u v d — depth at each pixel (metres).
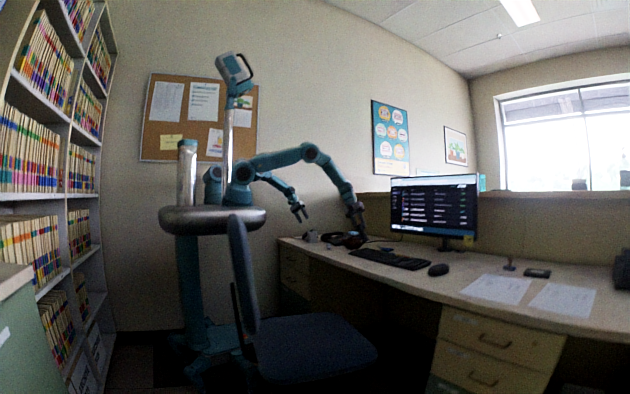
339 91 2.220
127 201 1.396
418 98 2.809
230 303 1.729
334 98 2.192
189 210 0.981
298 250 1.606
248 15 1.782
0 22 0.200
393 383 1.162
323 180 2.127
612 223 0.581
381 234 1.933
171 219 0.980
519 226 1.033
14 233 0.387
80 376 0.596
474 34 2.346
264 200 1.875
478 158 3.546
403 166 2.606
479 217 1.247
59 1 0.389
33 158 0.508
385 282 0.963
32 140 0.486
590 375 0.486
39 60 0.426
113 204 1.346
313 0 2.094
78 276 0.888
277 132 1.926
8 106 0.319
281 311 1.892
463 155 3.311
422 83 2.872
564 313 0.414
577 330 0.334
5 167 0.349
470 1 1.799
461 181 1.121
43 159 0.583
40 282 0.506
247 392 1.057
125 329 1.327
